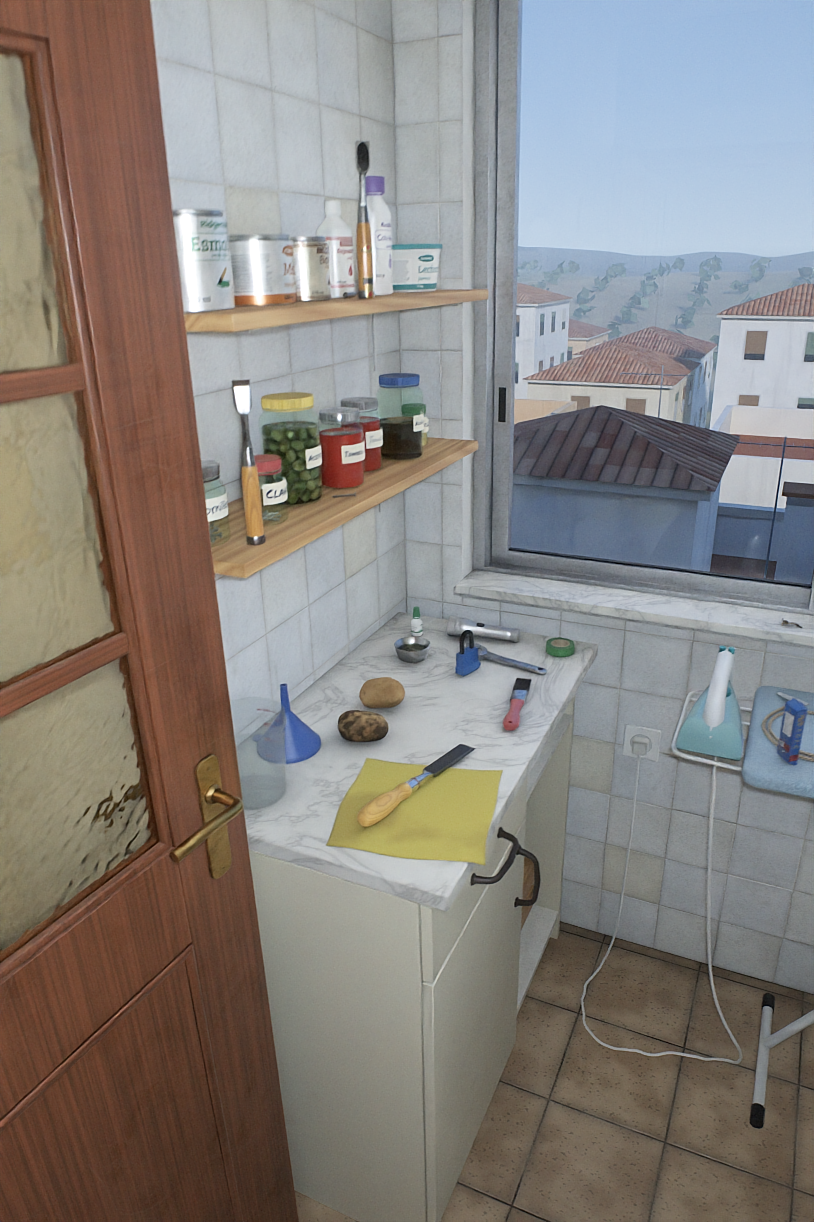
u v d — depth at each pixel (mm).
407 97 1644
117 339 828
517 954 1689
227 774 1109
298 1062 1421
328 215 1329
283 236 1120
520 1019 1963
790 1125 1689
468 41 1585
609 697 1944
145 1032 1053
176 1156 1158
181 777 1030
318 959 1291
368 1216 1516
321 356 1555
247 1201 1352
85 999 950
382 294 1420
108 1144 1027
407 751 1460
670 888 2065
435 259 1556
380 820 1278
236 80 1221
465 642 1873
